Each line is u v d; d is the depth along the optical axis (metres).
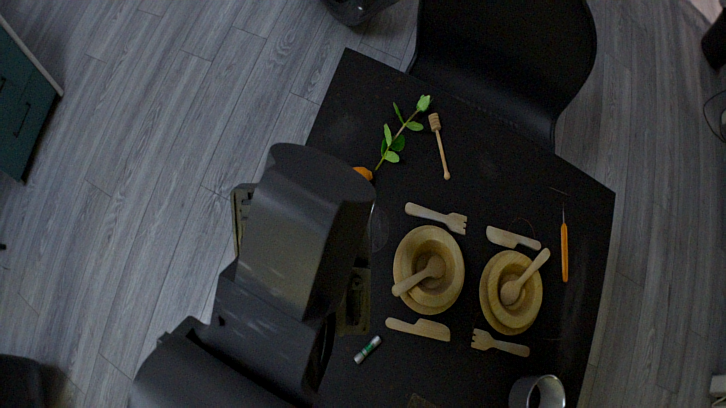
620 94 1.727
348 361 0.714
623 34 1.821
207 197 1.534
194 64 1.661
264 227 0.173
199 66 1.659
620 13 1.856
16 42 1.189
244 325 0.185
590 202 0.796
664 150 1.677
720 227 1.605
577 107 1.690
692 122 1.735
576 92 0.988
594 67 1.750
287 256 0.174
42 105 1.478
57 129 1.580
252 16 1.721
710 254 1.568
